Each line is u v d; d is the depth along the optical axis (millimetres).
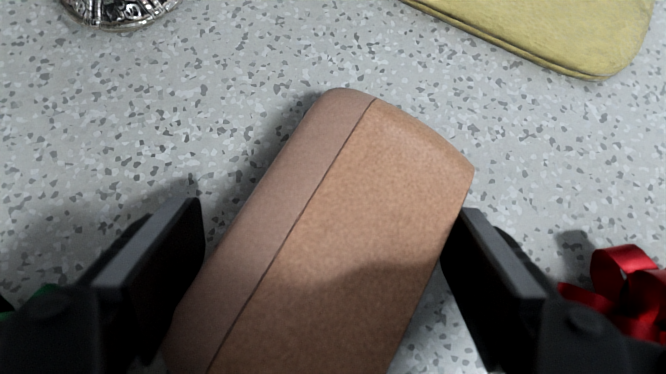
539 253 125
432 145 98
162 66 141
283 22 151
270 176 92
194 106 136
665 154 140
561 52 145
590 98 147
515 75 148
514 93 145
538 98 145
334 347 79
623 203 133
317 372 78
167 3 147
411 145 96
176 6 150
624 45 147
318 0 155
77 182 124
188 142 131
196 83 139
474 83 146
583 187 134
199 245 99
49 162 126
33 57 139
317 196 88
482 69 148
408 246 88
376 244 86
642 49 156
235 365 76
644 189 135
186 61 142
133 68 140
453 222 92
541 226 128
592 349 54
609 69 143
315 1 155
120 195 124
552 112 143
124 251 71
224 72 141
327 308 80
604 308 100
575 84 148
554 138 140
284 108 138
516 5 151
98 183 125
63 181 124
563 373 50
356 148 93
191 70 141
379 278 84
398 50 149
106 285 63
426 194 92
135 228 86
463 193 95
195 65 142
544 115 143
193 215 93
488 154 136
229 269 82
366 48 149
